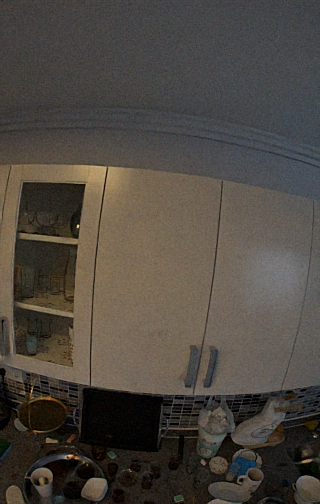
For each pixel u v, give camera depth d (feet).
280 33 1.157
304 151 2.915
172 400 3.131
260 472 2.026
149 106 2.668
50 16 1.140
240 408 3.179
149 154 2.996
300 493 1.614
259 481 1.856
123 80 2.131
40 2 0.977
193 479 2.190
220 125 2.840
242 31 1.249
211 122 2.801
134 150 2.987
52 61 1.730
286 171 3.065
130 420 2.928
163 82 2.133
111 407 2.984
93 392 2.978
